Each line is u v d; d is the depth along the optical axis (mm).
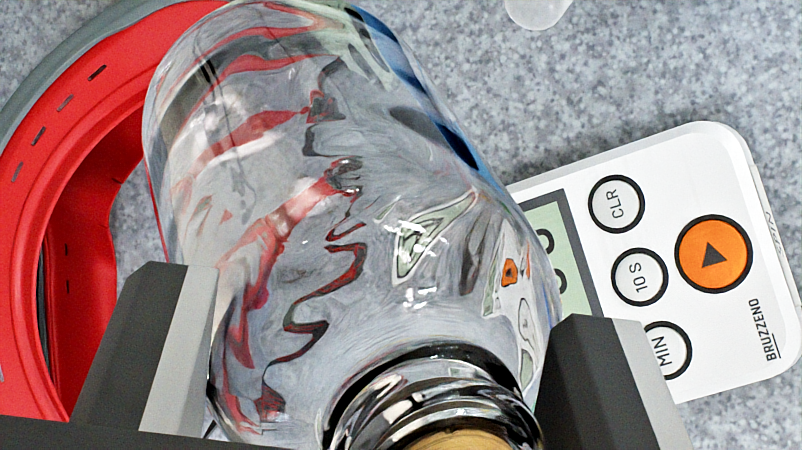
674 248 479
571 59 507
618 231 485
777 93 483
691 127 477
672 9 494
